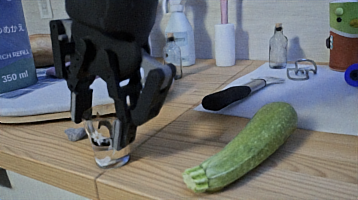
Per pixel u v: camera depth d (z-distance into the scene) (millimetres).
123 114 265
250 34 774
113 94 256
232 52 730
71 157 342
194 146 345
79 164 325
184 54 758
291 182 265
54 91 502
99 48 256
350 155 301
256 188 261
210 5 803
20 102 455
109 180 290
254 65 725
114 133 282
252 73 648
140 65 245
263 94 506
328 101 451
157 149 345
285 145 331
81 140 384
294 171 282
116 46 244
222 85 579
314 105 439
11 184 440
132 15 220
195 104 488
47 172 335
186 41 747
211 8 804
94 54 262
